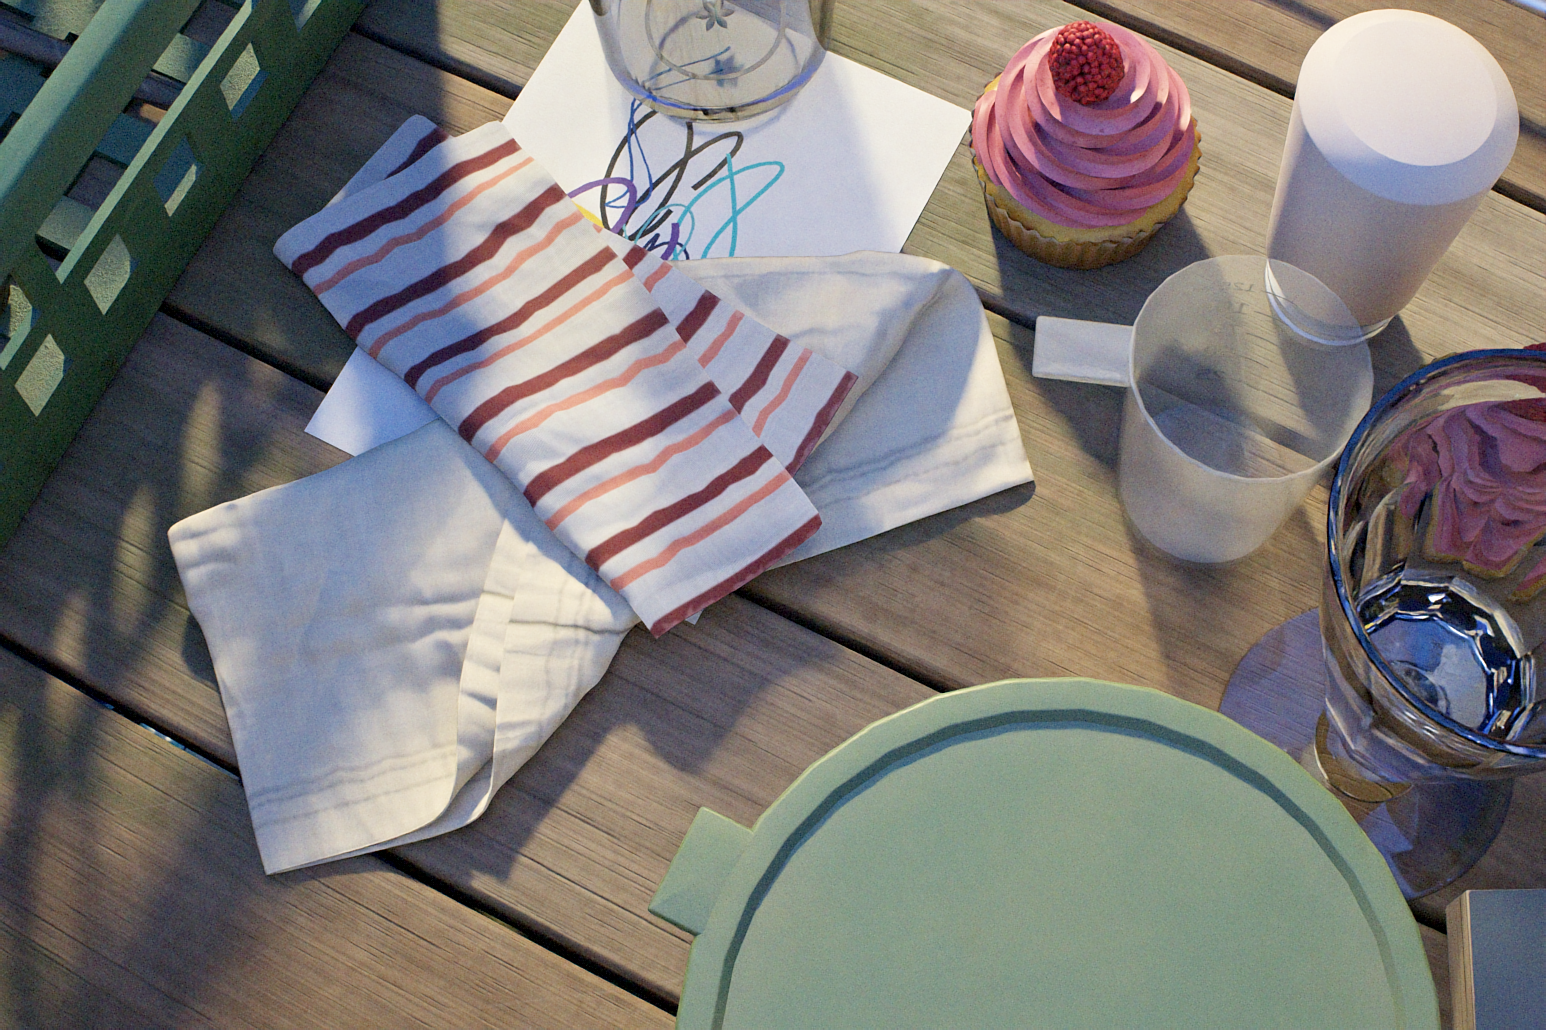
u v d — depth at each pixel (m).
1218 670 0.573
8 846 0.558
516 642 0.564
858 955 0.418
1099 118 0.569
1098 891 0.422
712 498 0.577
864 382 0.589
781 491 0.574
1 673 0.576
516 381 0.588
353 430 0.601
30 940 0.548
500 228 0.619
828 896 0.422
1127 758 0.432
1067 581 0.583
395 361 0.599
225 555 0.570
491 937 0.549
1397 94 0.512
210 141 0.596
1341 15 0.651
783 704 0.571
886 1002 0.415
